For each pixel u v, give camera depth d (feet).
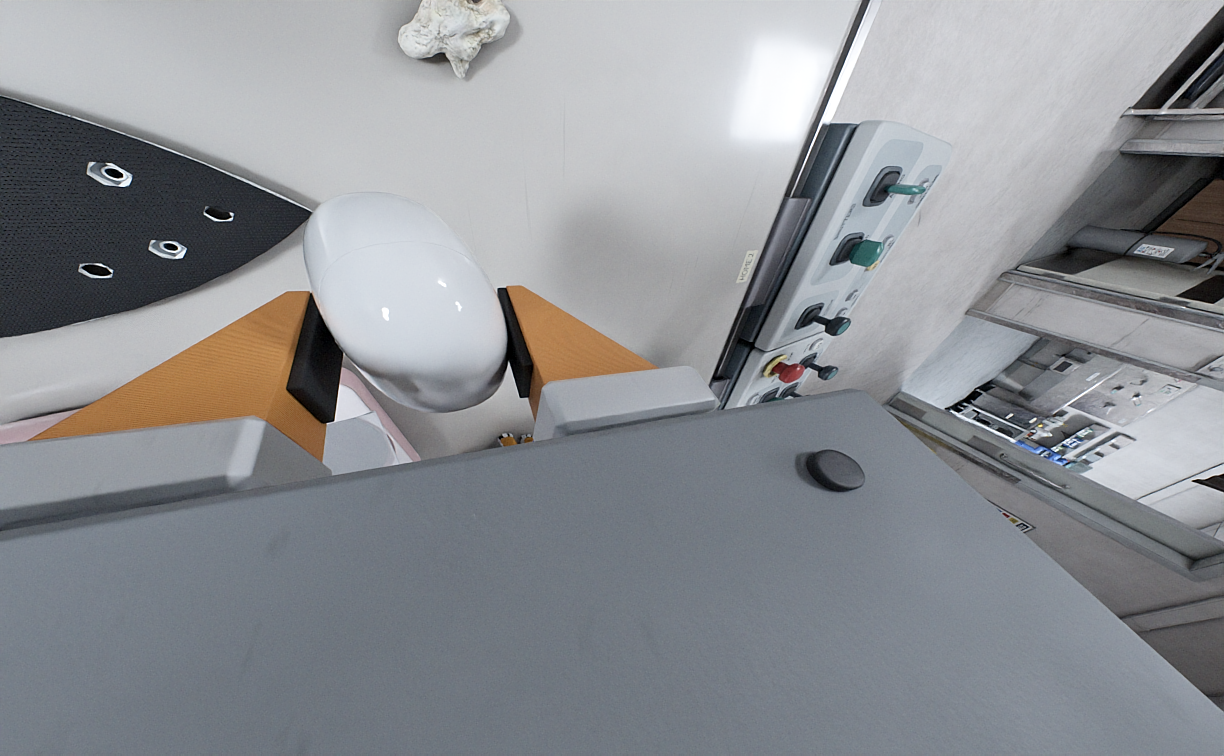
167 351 0.528
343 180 0.485
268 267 0.513
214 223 0.437
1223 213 11.130
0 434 0.462
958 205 6.133
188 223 0.427
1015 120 5.231
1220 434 15.060
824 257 1.031
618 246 0.743
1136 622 9.272
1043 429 18.832
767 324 1.204
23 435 0.463
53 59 0.337
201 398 0.169
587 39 0.497
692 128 0.644
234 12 0.362
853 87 3.682
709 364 1.210
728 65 0.599
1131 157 7.953
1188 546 8.650
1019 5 3.894
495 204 0.587
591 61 0.515
